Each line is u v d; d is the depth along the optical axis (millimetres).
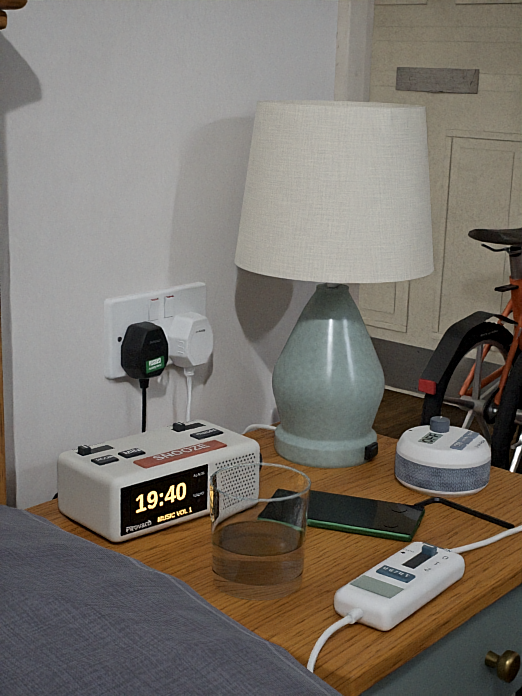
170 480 1008
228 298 1289
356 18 1348
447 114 3162
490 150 3089
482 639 977
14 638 550
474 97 3097
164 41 1138
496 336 2642
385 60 3265
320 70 1341
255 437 1292
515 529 1043
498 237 2540
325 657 816
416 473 1128
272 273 1118
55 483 1136
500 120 3058
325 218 1089
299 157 1090
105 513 983
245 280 1307
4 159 1015
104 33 1076
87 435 1158
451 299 3254
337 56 1357
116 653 559
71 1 1039
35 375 1090
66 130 1063
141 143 1140
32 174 1042
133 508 985
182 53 1161
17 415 1082
